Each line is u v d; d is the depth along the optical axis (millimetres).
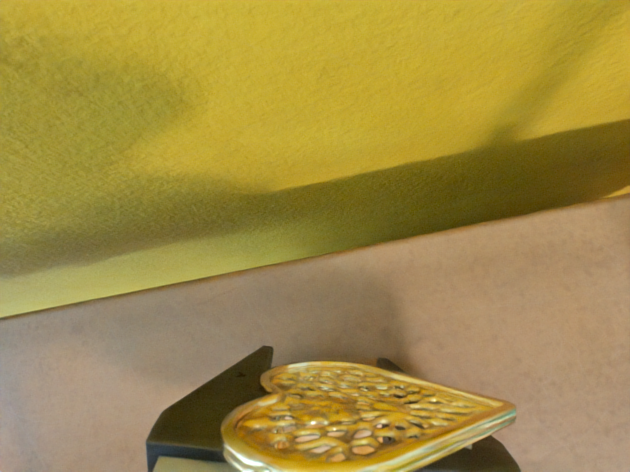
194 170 186
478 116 183
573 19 125
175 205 226
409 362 166
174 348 179
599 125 220
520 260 168
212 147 167
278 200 249
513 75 153
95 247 277
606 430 152
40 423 180
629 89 182
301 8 103
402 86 147
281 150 182
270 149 179
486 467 99
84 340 185
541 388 158
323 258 179
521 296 165
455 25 119
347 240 410
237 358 175
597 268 164
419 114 171
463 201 336
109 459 173
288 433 89
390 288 172
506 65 145
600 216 167
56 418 179
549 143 234
